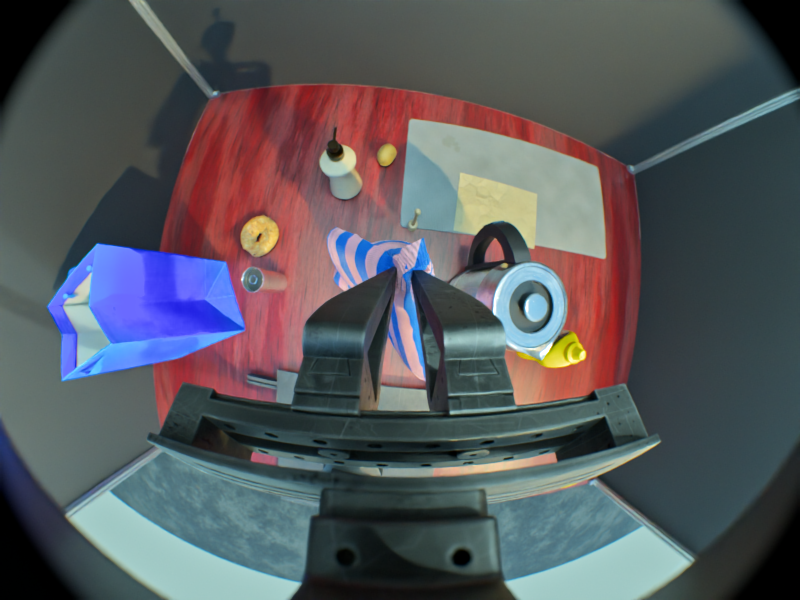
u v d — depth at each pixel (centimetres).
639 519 35.5
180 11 17.4
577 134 56.9
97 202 26.1
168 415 5.4
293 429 5.8
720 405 26.9
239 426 5.8
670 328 48.0
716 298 33.4
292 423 5.9
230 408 6.0
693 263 41.2
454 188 55.7
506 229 33.9
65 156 13.9
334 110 53.8
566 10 21.4
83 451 19.5
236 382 52.0
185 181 50.3
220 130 51.0
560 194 58.2
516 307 32.8
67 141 13.0
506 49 36.2
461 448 6.3
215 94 48.8
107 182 27.3
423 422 6.1
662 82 25.2
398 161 55.1
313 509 128.1
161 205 46.8
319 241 53.7
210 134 50.8
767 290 18.0
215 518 120.8
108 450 27.4
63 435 15.3
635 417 5.5
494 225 35.4
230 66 40.8
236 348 52.0
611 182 60.6
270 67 44.5
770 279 17.1
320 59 44.0
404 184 54.8
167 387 49.9
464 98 55.4
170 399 49.9
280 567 124.5
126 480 111.0
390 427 6.0
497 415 6.2
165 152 42.3
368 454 7.5
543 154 57.9
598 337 59.7
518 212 57.0
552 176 58.0
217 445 6.1
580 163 59.0
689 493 25.5
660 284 53.0
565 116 51.5
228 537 121.2
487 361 7.3
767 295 18.0
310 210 53.5
